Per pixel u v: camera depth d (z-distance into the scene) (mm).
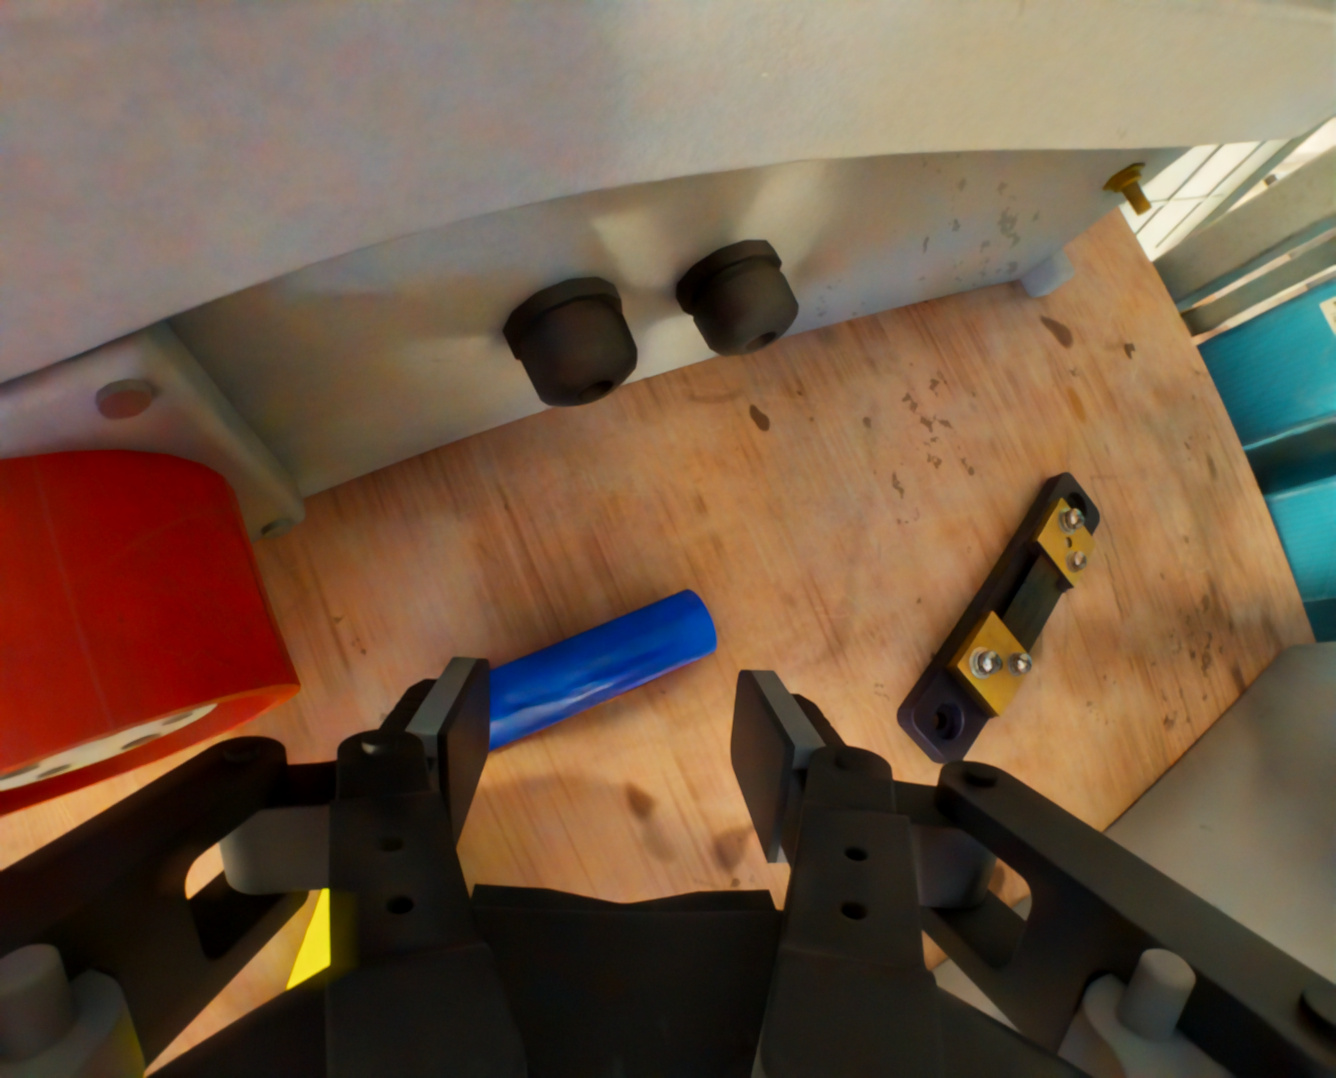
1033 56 71
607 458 181
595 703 154
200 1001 60
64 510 67
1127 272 272
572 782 162
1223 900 137
